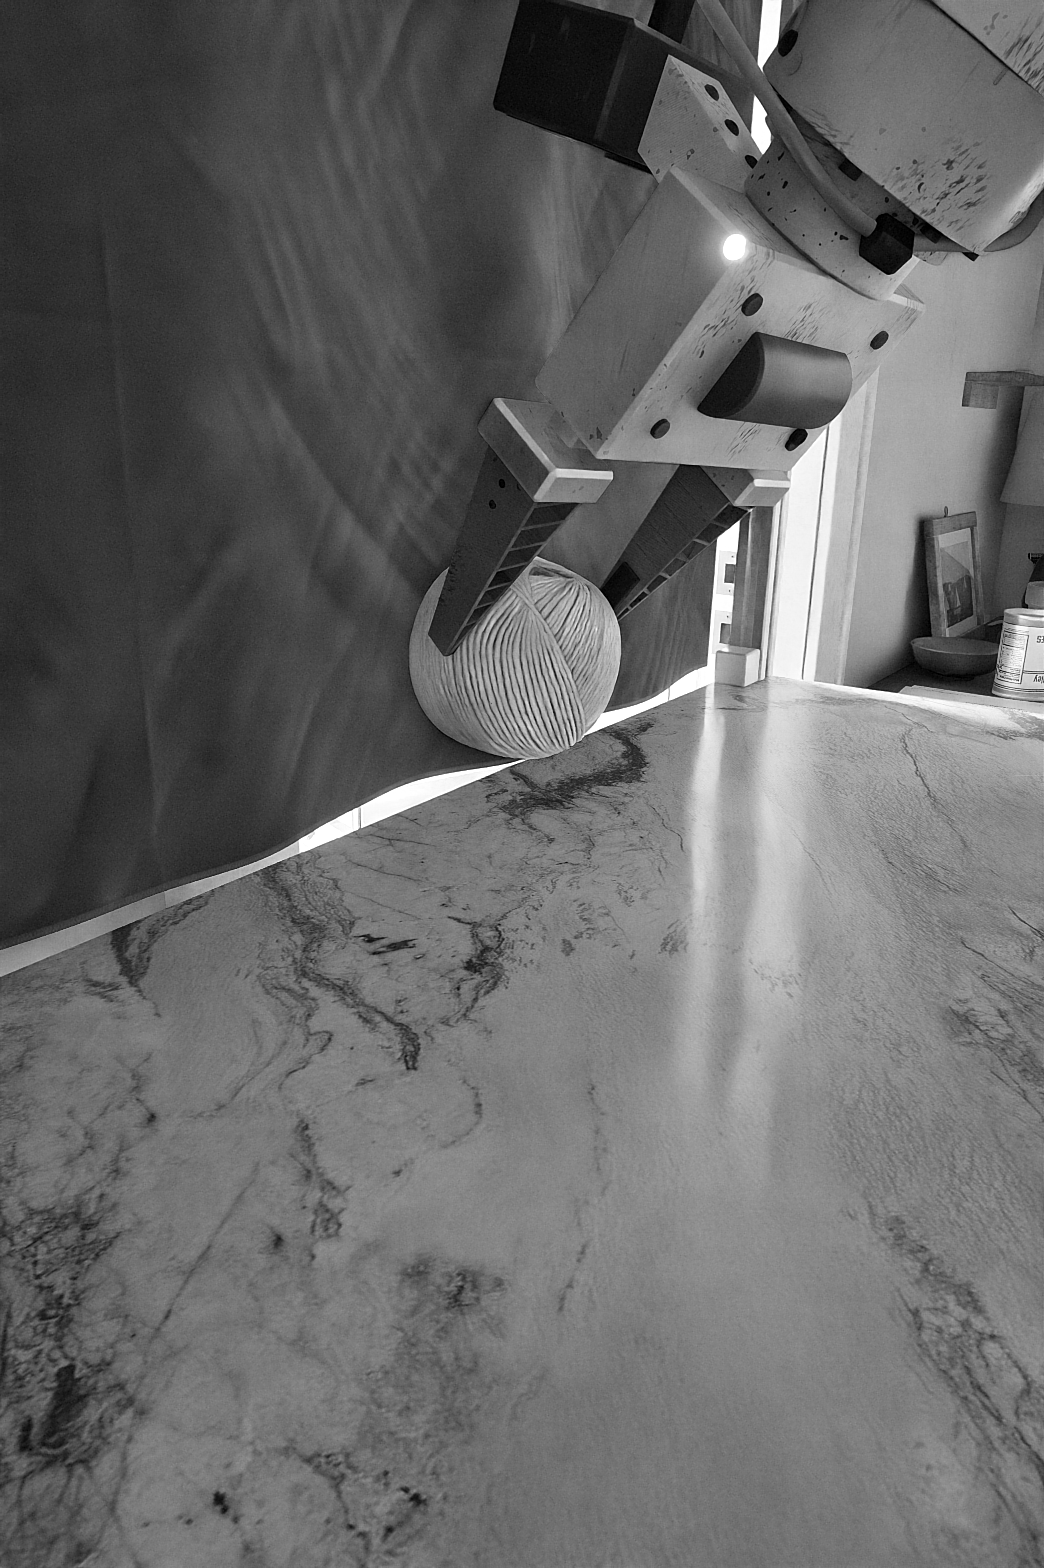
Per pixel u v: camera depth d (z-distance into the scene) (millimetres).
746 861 545
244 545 490
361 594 576
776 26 1218
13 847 432
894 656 1704
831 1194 310
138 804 475
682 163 332
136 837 477
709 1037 388
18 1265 277
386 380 562
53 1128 330
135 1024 387
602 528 768
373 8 505
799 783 665
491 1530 214
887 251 288
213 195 444
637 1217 299
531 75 337
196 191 438
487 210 584
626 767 688
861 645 1560
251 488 487
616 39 316
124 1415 237
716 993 418
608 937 461
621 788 648
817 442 1303
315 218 498
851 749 738
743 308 296
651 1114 344
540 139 600
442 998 409
